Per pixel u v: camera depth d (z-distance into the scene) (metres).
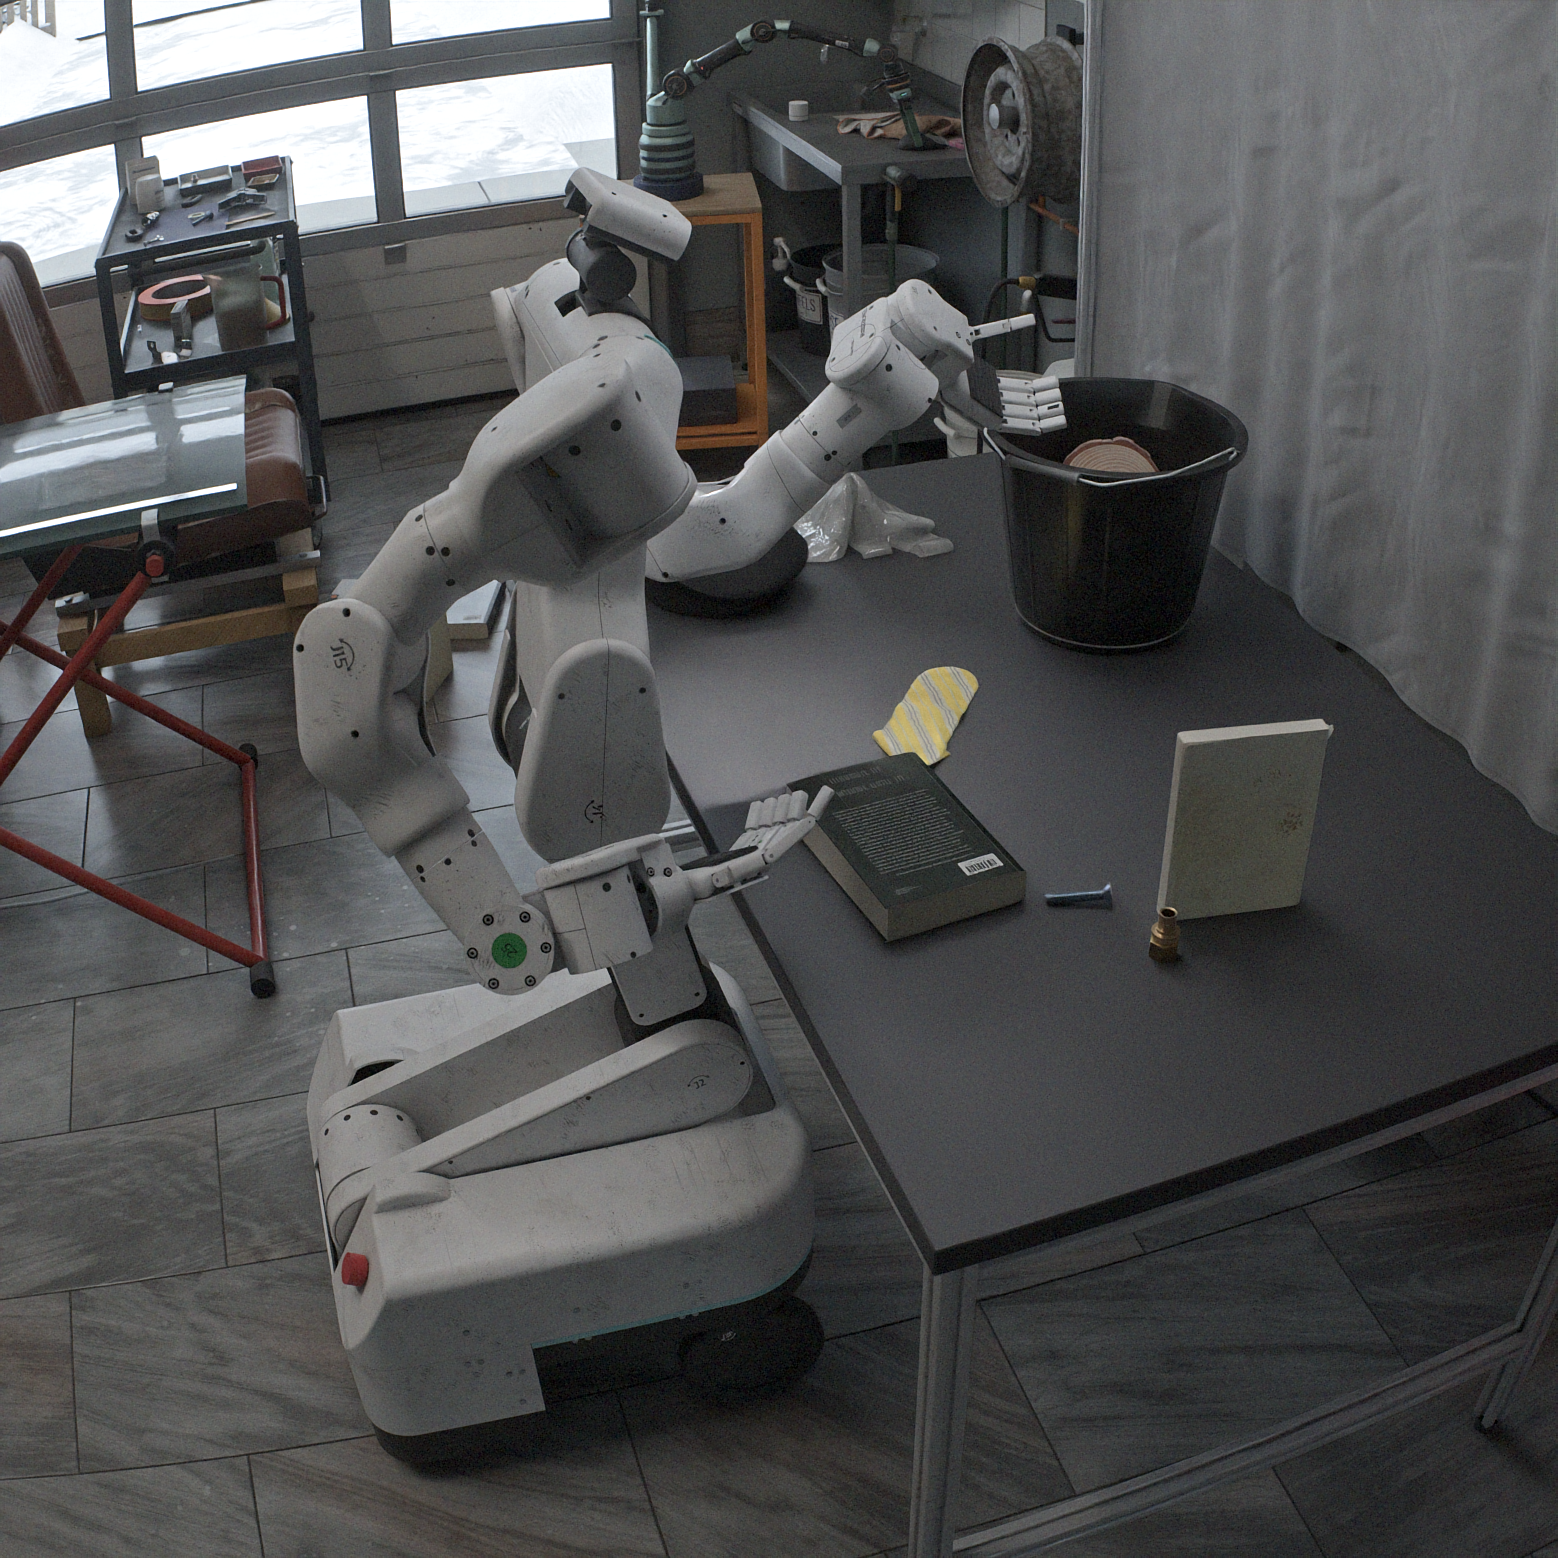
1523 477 1.741
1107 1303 2.269
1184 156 2.252
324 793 3.341
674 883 1.525
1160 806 1.883
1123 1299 2.273
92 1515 1.935
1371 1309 2.227
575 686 1.678
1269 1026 1.580
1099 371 2.647
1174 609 2.133
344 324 4.807
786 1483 2.038
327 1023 2.774
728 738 2.013
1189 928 1.705
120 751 3.487
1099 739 1.997
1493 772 1.907
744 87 4.827
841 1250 2.367
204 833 3.232
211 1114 2.591
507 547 1.404
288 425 3.670
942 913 1.711
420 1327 1.872
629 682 1.694
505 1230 1.910
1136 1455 2.052
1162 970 1.653
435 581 1.415
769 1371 2.122
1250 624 2.223
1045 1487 2.019
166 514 2.431
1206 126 2.190
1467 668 1.934
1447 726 1.991
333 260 4.694
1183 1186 1.434
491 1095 2.139
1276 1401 2.108
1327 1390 2.115
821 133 4.217
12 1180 2.447
